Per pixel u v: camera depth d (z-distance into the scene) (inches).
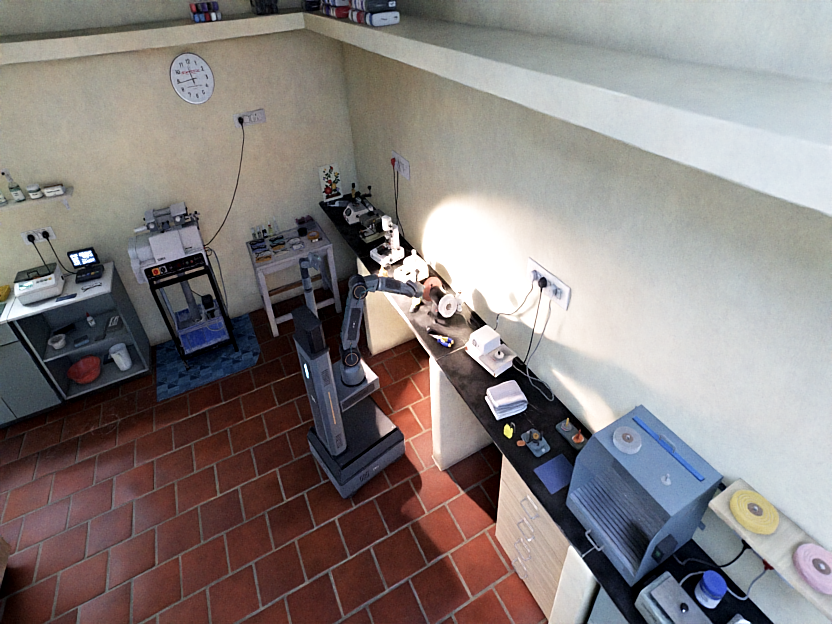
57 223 132.22
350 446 111.88
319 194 167.40
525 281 89.45
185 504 113.81
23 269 133.38
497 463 118.35
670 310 60.29
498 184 88.75
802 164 29.57
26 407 134.77
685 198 54.02
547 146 73.26
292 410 136.03
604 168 63.92
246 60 136.54
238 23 117.33
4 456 128.35
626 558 65.46
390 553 101.96
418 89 107.90
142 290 152.27
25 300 125.56
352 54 140.93
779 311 47.84
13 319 122.40
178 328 148.06
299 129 153.31
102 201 135.10
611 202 64.46
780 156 30.56
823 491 48.81
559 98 47.28
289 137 152.92
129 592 98.25
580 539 68.54
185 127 136.79
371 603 94.17
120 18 118.60
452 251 115.18
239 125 143.45
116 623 93.72
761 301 49.23
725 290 52.59
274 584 98.01
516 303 94.62
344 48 145.93
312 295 98.21
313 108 152.38
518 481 82.60
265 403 138.70
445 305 105.49
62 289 131.84
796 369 47.87
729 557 62.36
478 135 90.35
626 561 63.38
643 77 44.69
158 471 121.74
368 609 93.38
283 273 174.92
